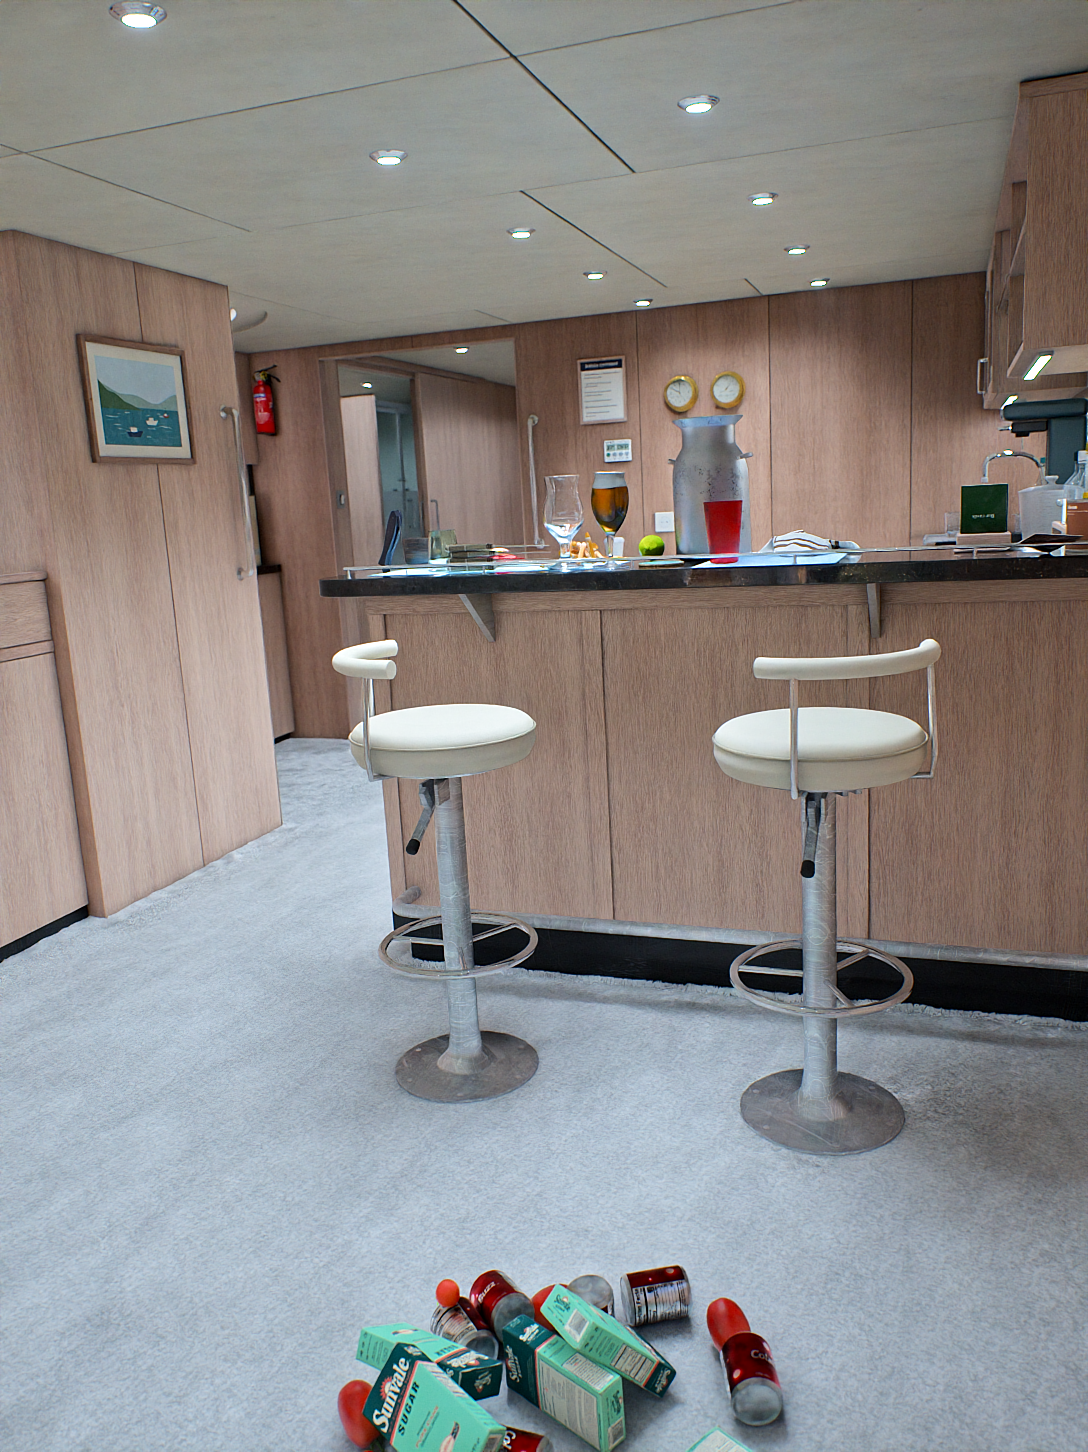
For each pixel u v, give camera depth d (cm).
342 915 329.7
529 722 220.4
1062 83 226.1
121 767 342.0
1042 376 357.2
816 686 242.8
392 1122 217.3
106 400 332.6
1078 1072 221.6
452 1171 200.3
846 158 276.7
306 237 326.1
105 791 335.7
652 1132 209.0
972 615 229.6
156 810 357.5
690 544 246.2
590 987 272.2
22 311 303.1
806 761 182.5
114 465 337.2
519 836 273.6
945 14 193.7
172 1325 165.9
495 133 243.2
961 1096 215.4
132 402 343.1
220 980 288.4
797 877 252.7
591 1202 189.3
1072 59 218.4
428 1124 215.9
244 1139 214.3
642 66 209.7
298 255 348.4
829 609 238.7
